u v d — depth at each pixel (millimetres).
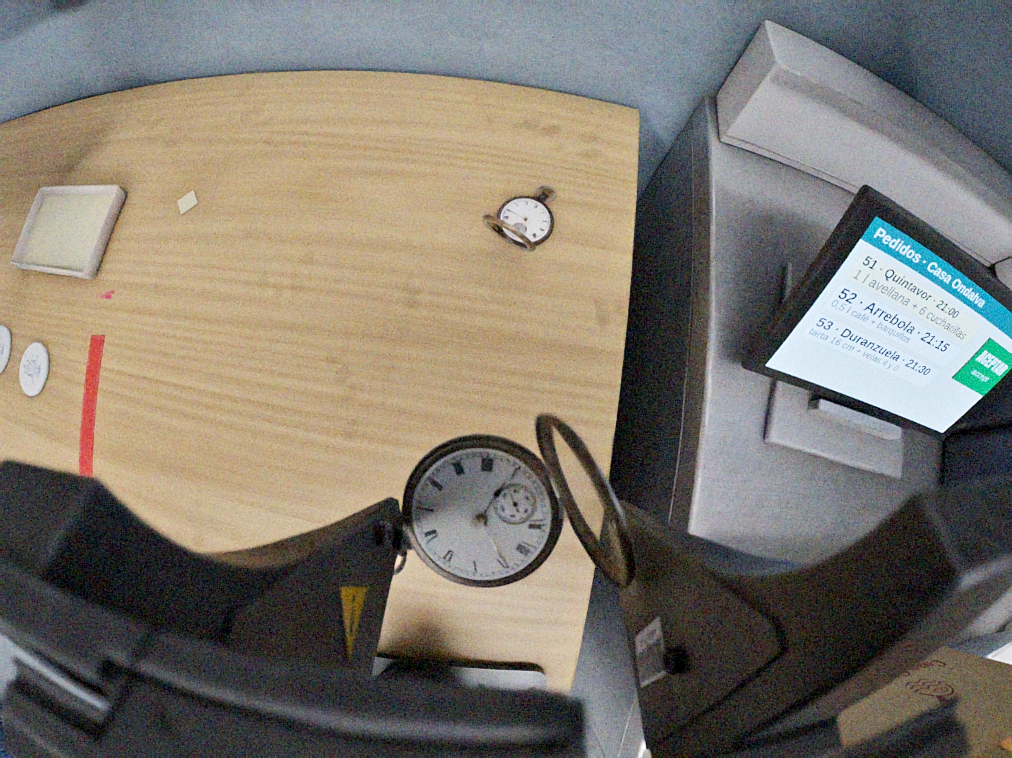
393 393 386
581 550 378
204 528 356
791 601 51
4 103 362
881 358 289
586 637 528
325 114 421
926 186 336
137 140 405
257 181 405
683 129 460
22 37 256
